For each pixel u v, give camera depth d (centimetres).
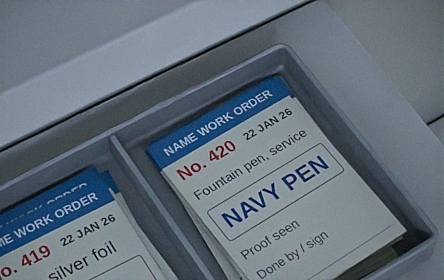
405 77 80.0
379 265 57.4
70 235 57.5
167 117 61.1
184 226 58.6
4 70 25.6
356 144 59.8
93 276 56.4
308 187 59.0
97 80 26.8
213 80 60.9
